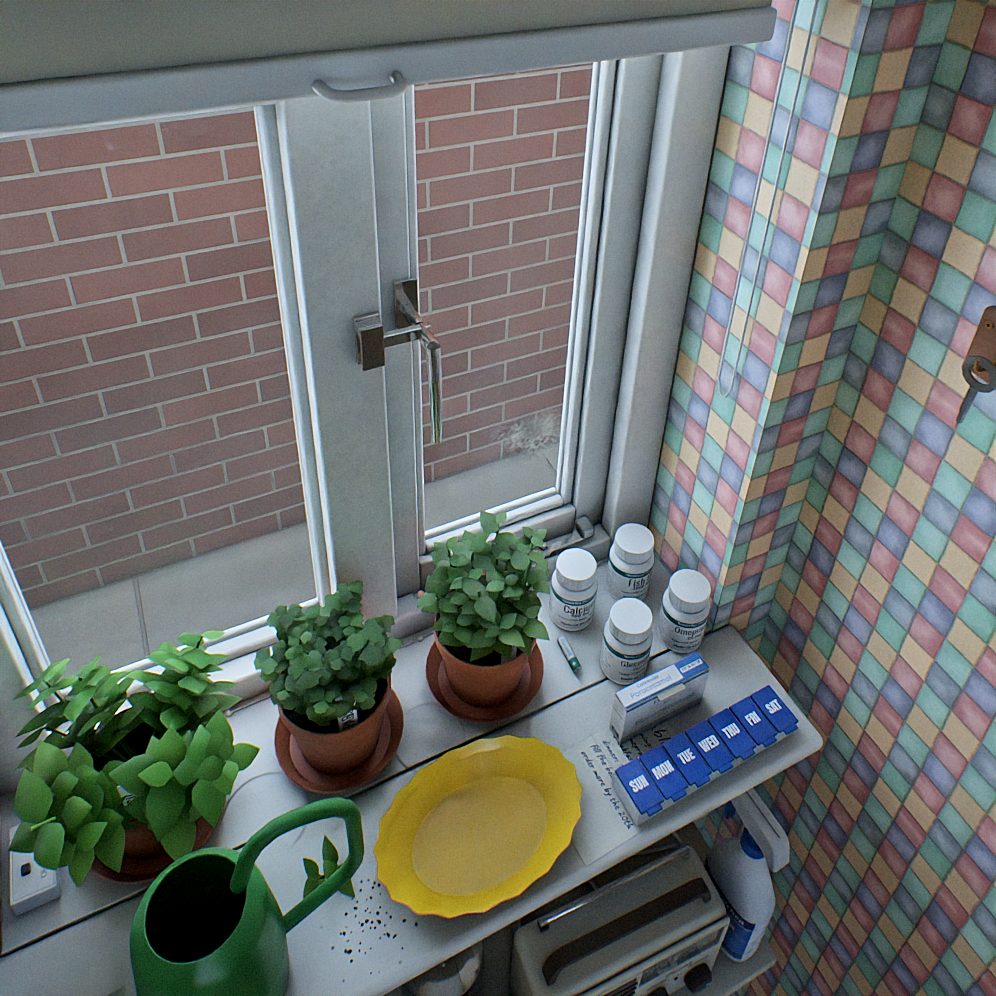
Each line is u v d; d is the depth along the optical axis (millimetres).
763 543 965
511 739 862
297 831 808
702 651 988
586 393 969
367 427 799
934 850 887
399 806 808
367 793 840
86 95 478
